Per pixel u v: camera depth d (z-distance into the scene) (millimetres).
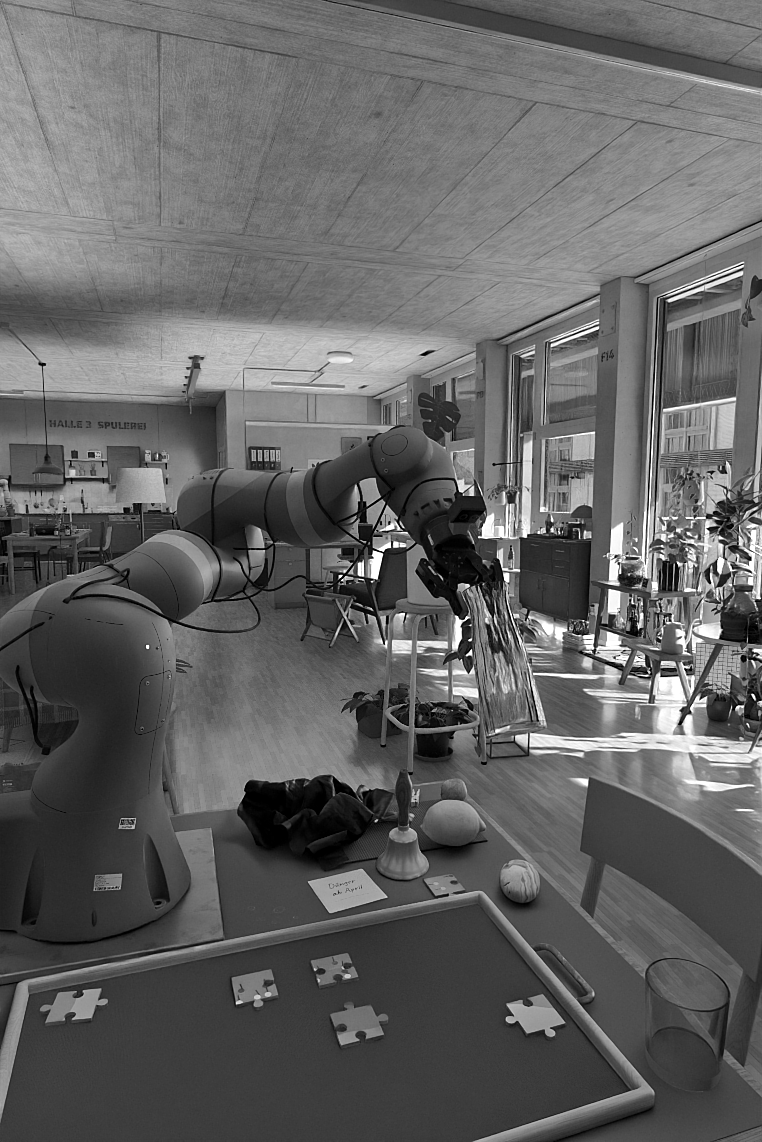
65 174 3949
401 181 4028
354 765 3430
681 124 3399
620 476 5976
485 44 2795
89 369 10197
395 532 9916
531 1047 746
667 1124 661
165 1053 736
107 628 902
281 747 3671
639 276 5757
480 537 8160
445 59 2892
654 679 4462
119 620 911
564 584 6410
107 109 3278
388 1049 742
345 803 1186
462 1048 744
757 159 3750
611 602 6092
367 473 1130
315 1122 656
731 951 991
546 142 3574
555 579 6555
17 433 13574
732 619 3802
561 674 5168
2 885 931
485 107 3254
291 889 1052
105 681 899
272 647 6048
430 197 4245
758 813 2925
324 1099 681
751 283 4482
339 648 6016
